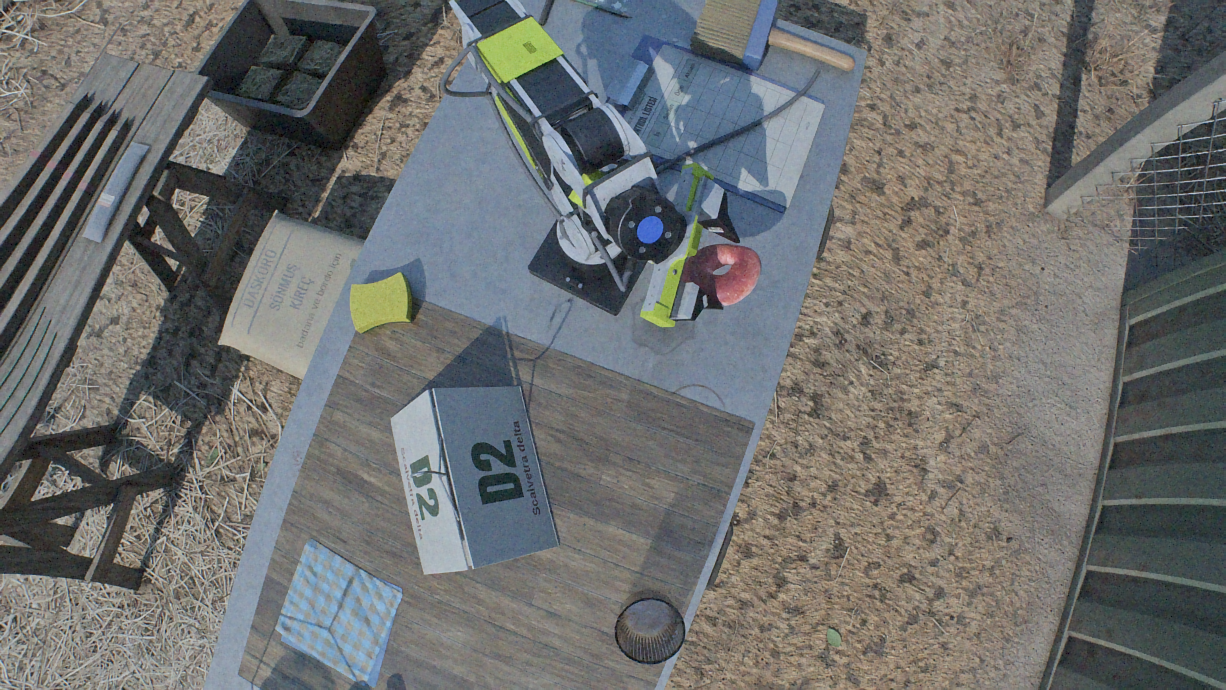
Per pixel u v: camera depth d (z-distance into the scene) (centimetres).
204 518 159.9
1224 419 120.9
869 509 161.5
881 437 165.9
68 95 197.2
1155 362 149.9
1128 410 156.8
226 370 170.5
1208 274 138.1
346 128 184.2
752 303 89.1
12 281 111.1
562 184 73.8
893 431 166.2
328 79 159.5
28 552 116.8
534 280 89.9
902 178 183.9
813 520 161.0
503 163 94.3
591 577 80.5
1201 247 175.0
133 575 150.5
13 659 148.3
